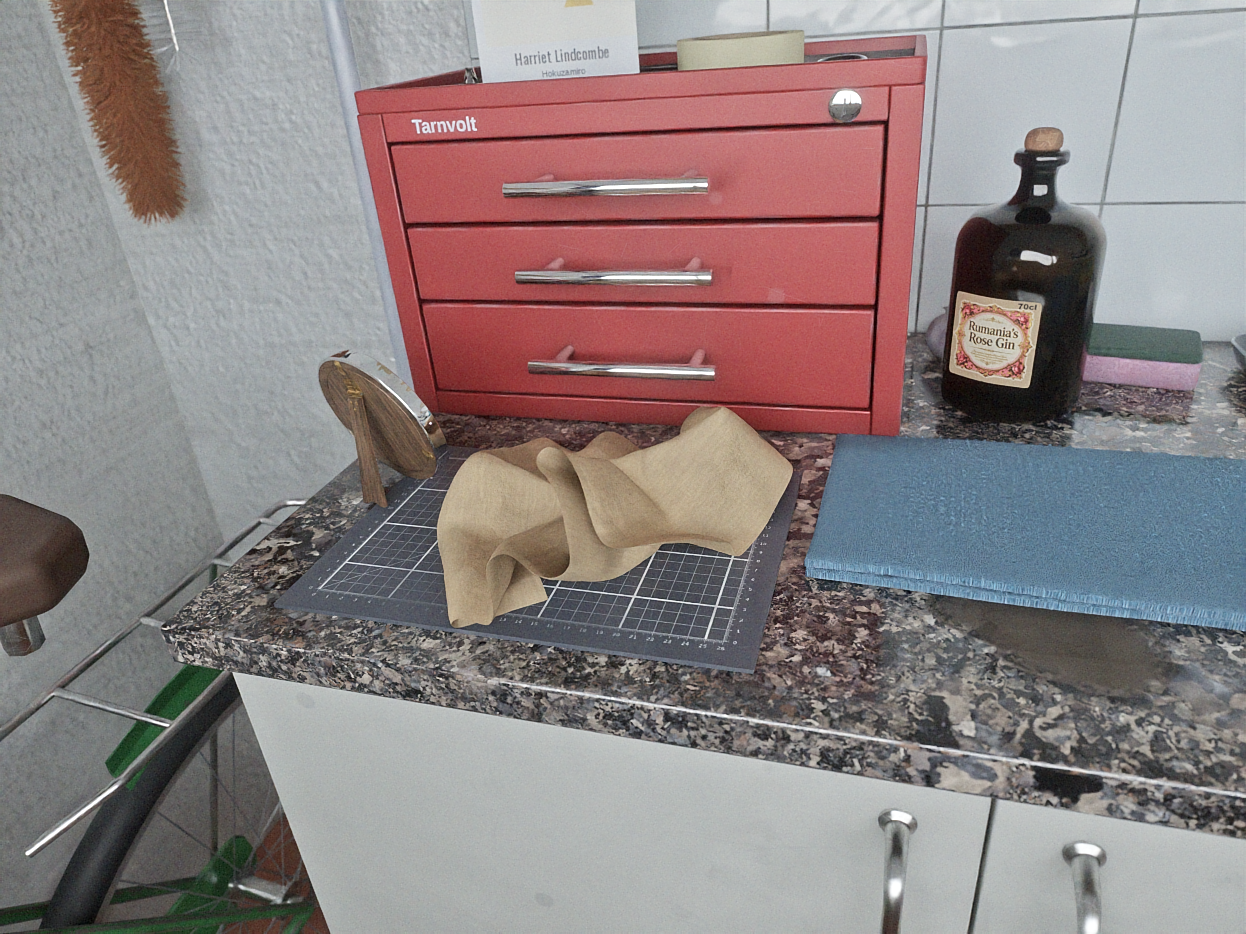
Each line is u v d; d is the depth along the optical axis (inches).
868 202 23.79
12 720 28.01
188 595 50.40
